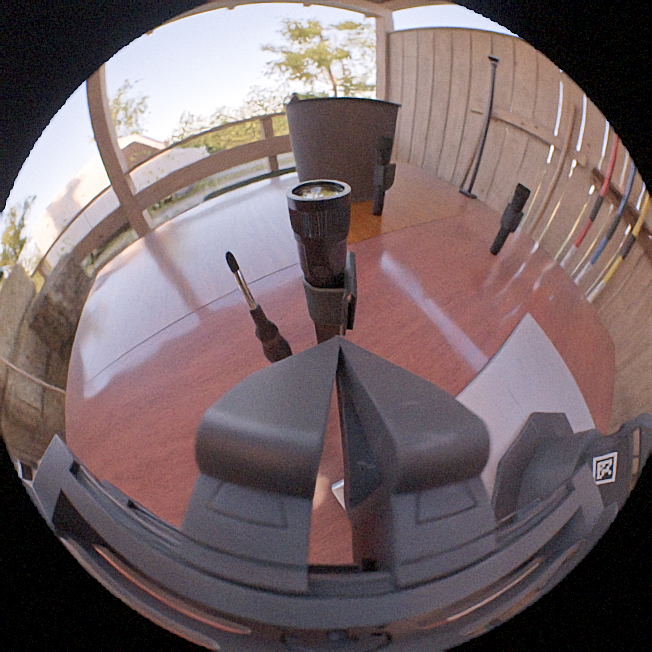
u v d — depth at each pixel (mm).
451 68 347
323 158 352
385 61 572
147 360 233
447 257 332
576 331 227
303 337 249
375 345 240
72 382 192
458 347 233
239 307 279
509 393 175
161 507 120
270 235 378
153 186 748
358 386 50
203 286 308
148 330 262
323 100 229
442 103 640
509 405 167
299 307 275
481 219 446
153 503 120
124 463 141
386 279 300
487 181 805
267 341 170
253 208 465
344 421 65
